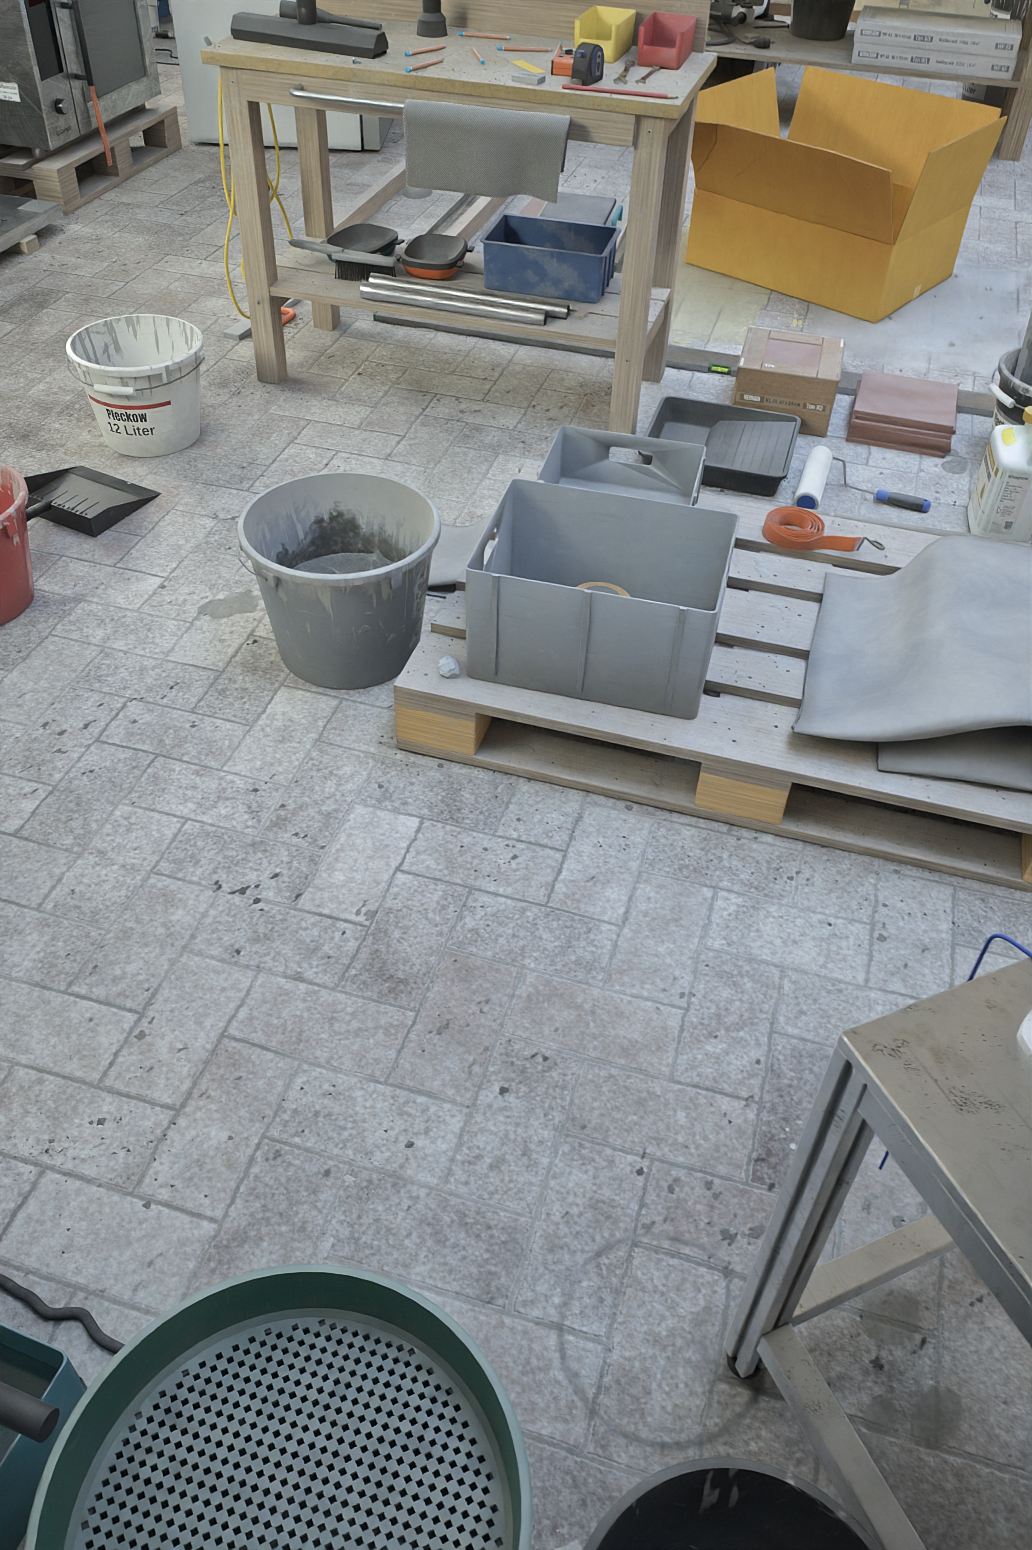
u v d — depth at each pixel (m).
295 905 1.846
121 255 3.733
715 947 1.812
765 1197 1.521
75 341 2.759
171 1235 1.461
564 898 1.874
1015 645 1.951
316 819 1.982
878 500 2.792
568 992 1.743
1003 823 1.836
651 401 3.123
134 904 1.837
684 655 1.883
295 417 2.997
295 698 2.205
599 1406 1.334
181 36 4.300
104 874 1.880
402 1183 1.519
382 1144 1.558
